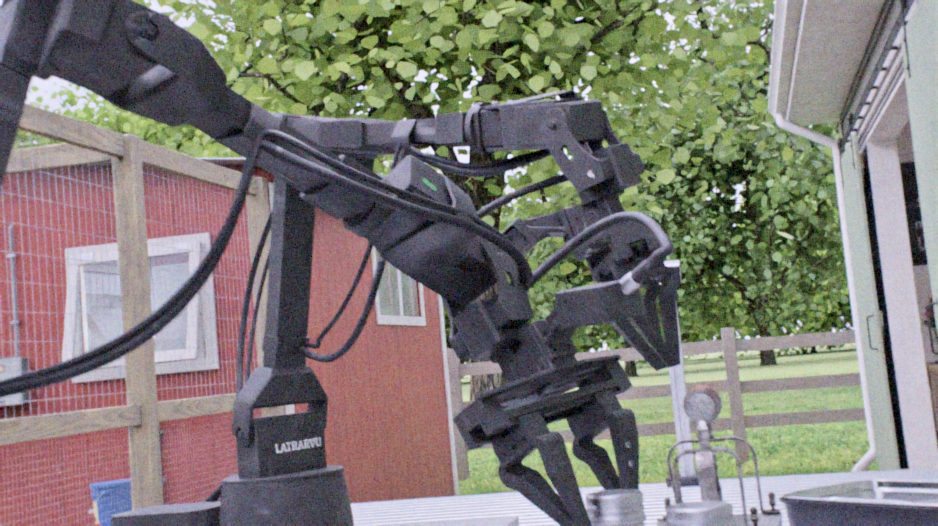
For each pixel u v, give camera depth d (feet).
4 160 2.554
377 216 3.020
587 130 3.578
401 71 64.744
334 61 78.463
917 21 16.392
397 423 28.537
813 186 156.917
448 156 79.501
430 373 31.907
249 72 77.287
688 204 162.836
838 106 30.747
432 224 3.022
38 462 22.849
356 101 77.043
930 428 25.582
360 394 26.124
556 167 70.008
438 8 66.884
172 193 22.697
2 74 2.575
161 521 4.474
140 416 17.060
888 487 4.667
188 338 21.833
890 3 20.796
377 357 27.575
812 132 32.020
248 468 4.357
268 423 4.373
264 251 21.871
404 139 3.928
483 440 2.963
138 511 4.638
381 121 4.162
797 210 161.115
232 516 4.296
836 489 4.633
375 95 75.024
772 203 158.321
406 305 33.632
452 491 32.826
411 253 3.095
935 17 15.028
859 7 21.586
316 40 78.245
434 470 31.289
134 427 17.093
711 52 73.432
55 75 2.836
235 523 4.283
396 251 3.093
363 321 3.961
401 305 29.756
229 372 22.229
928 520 3.969
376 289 3.926
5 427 14.087
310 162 2.799
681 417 6.153
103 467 22.588
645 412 71.770
